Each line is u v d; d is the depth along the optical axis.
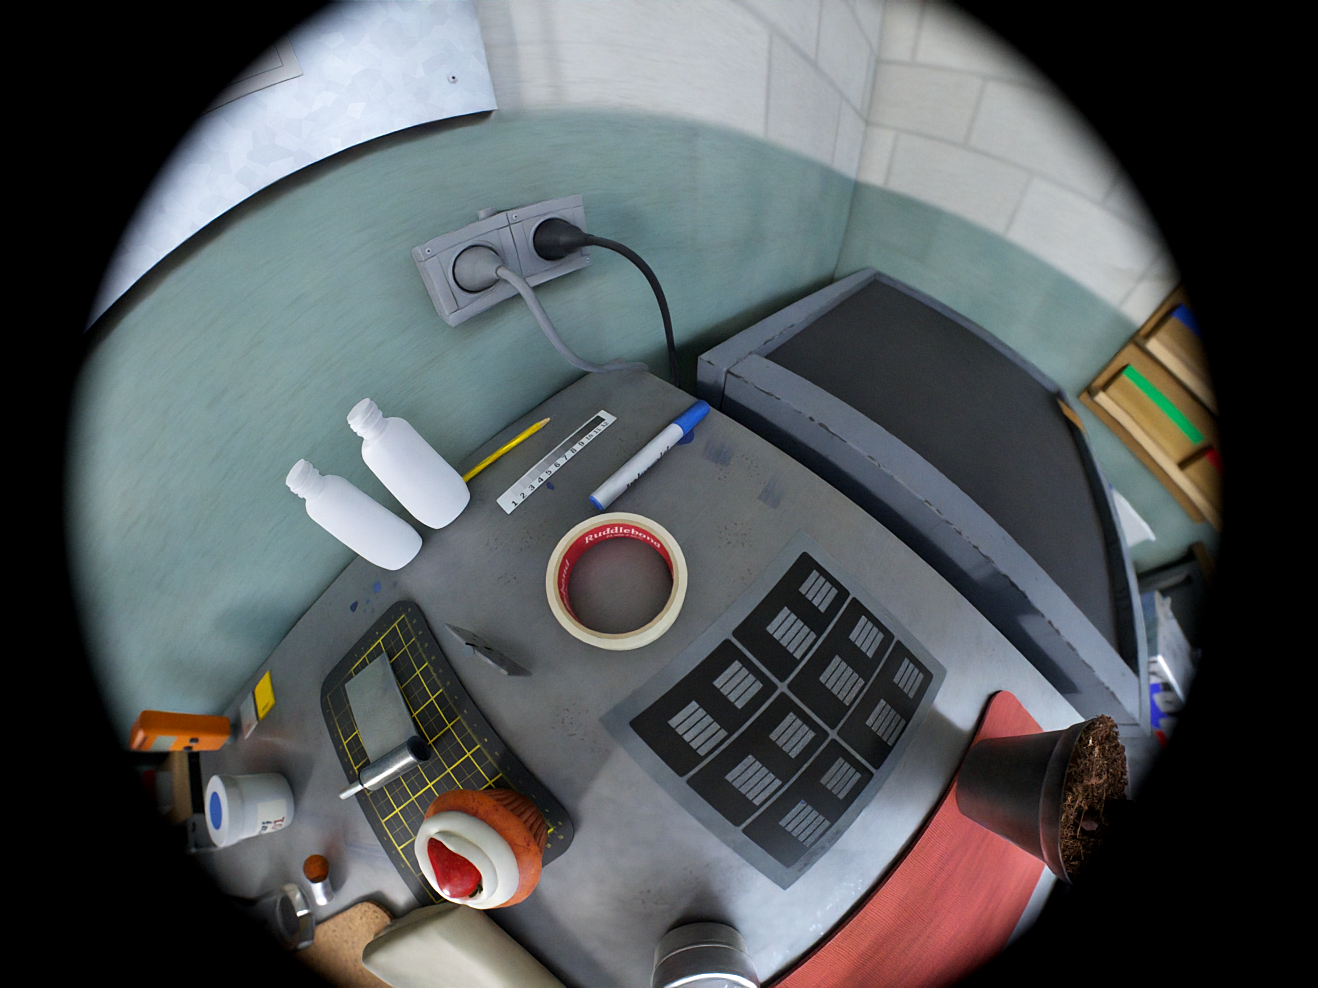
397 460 0.175
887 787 0.105
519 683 0.175
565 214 0.184
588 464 0.273
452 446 0.305
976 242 0.363
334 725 0.134
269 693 0.134
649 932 0.067
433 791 0.120
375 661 0.169
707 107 0.187
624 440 0.285
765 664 0.172
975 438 0.270
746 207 0.360
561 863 0.100
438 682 0.168
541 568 0.222
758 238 0.435
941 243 0.451
